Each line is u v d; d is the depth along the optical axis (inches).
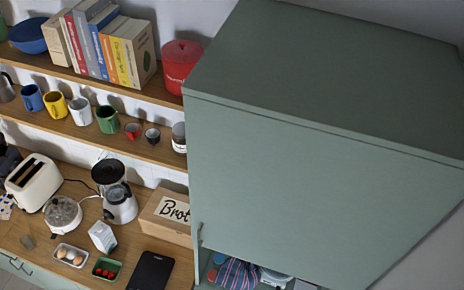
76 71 43.32
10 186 62.93
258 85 26.21
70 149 72.10
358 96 26.32
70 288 71.68
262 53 29.18
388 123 24.53
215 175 32.74
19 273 82.93
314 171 28.00
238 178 31.97
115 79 42.20
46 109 57.18
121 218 66.15
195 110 26.82
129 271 62.09
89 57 40.70
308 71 27.98
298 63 28.63
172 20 41.83
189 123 28.19
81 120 52.50
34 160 68.68
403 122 24.75
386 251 33.63
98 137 54.05
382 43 32.04
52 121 55.47
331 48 30.63
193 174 33.75
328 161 26.64
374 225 31.04
